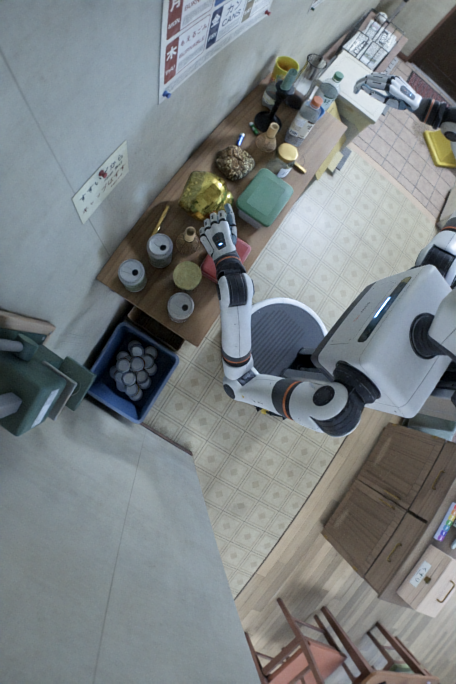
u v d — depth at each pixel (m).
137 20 0.299
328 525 1.795
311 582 1.890
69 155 0.404
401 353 0.592
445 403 0.608
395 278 0.710
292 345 1.565
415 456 1.533
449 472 1.288
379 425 1.957
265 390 0.790
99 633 0.349
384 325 0.597
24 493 0.539
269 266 1.814
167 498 0.970
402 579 1.197
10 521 0.444
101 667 0.296
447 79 1.988
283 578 1.852
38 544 0.442
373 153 1.953
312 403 0.648
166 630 0.428
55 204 0.459
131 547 0.606
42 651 0.269
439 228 2.056
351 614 1.961
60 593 0.377
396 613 2.045
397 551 1.272
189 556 0.708
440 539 1.201
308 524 1.875
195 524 0.906
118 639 0.358
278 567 1.844
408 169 2.009
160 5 0.305
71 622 0.339
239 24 0.511
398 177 1.991
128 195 0.709
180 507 0.963
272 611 1.843
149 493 0.924
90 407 1.350
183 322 0.916
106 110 0.402
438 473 1.311
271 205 0.867
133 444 1.268
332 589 1.922
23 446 0.692
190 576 0.626
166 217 0.903
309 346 1.583
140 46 0.347
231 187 0.938
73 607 0.367
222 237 0.746
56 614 0.336
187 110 0.652
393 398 0.603
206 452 1.757
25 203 0.386
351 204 1.914
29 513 0.497
